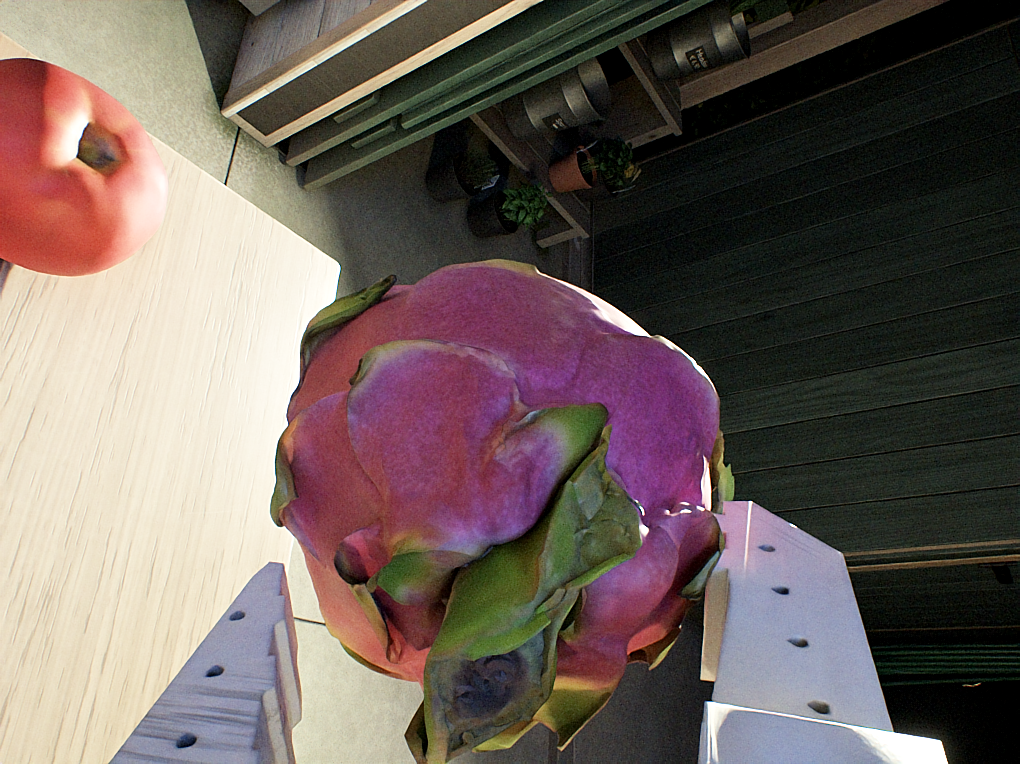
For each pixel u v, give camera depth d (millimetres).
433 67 1335
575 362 98
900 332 1995
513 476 82
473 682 73
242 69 1439
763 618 88
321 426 106
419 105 1352
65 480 261
